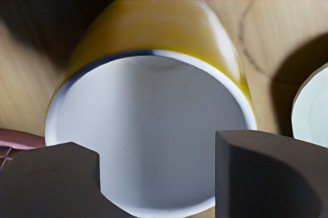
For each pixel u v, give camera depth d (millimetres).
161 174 261
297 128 317
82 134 256
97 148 261
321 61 325
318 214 98
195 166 258
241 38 320
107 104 288
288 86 333
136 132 285
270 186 122
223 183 147
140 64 322
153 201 246
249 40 321
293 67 327
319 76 302
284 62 326
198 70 312
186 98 303
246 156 130
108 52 206
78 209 94
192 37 218
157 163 268
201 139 272
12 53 331
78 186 105
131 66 320
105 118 280
